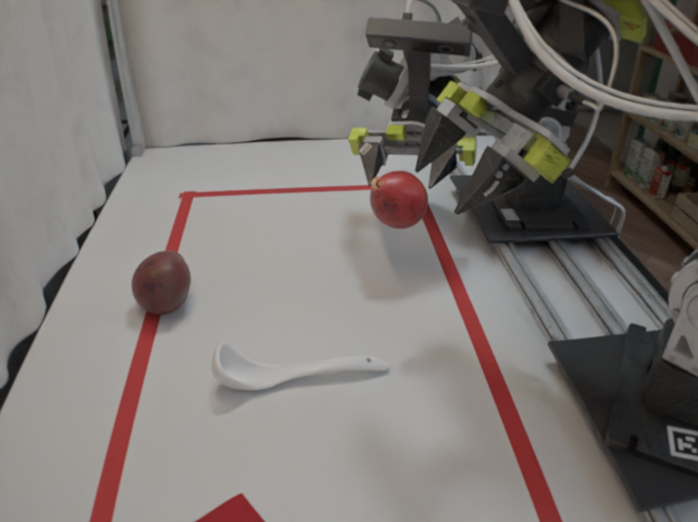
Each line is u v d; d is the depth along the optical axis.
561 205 0.800
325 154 1.024
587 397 0.499
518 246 0.767
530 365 0.571
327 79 1.023
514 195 0.784
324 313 0.638
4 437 0.471
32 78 0.625
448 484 0.451
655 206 2.321
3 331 0.553
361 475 0.458
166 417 0.503
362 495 0.442
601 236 0.752
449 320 0.631
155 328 0.608
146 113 1.013
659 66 2.576
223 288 0.674
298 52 0.996
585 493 0.441
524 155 0.407
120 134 1.012
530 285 0.656
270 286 0.679
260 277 0.695
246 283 0.683
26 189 0.617
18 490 0.426
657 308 0.622
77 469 0.449
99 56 0.837
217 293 0.665
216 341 0.594
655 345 0.503
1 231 0.529
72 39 0.764
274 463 0.466
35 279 0.617
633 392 0.491
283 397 0.530
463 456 0.475
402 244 0.766
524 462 0.469
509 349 0.591
